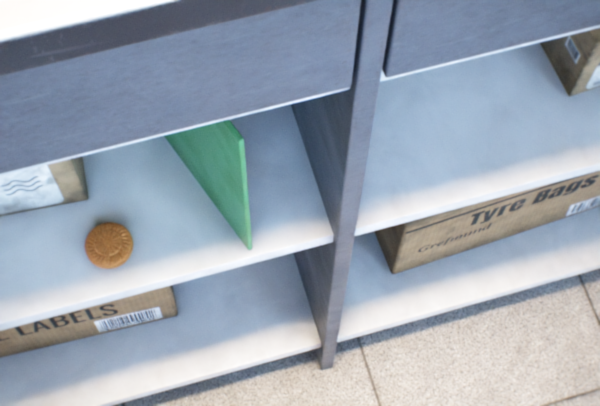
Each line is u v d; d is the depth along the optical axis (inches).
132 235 37.28
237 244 37.17
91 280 36.53
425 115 39.51
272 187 38.15
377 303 51.16
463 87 40.05
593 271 56.19
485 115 39.53
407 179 38.34
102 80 23.22
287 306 51.05
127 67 23.03
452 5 24.64
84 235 37.26
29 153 25.18
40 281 36.50
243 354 49.99
